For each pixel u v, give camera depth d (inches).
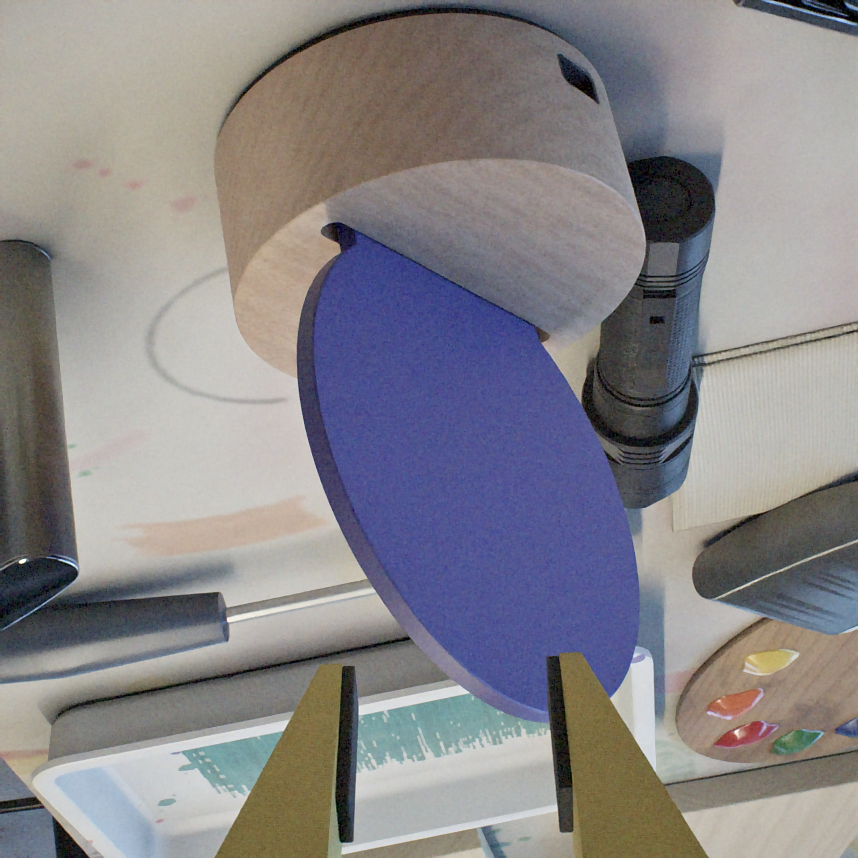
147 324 21.56
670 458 23.68
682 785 40.10
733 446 26.44
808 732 38.16
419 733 34.23
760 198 21.45
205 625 26.73
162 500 25.27
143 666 29.96
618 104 19.51
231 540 26.64
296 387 23.34
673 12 18.37
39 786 30.45
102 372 22.28
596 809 10.32
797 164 20.98
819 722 37.85
